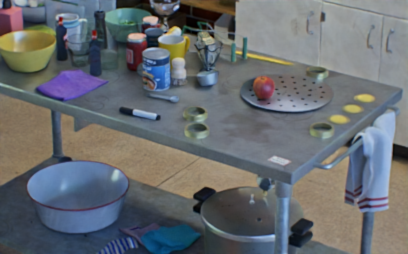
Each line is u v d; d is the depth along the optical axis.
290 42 5.120
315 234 4.473
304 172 3.088
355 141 3.310
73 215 3.909
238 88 3.552
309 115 3.368
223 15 5.741
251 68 3.704
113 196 4.191
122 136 5.285
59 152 4.517
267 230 3.590
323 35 5.002
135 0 6.299
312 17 5.001
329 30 4.974
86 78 3.594
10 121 5.434
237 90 3.538
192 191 4.798
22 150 5.148
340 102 3.456
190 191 4.797
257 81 3.423
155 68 3.498
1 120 5.444
